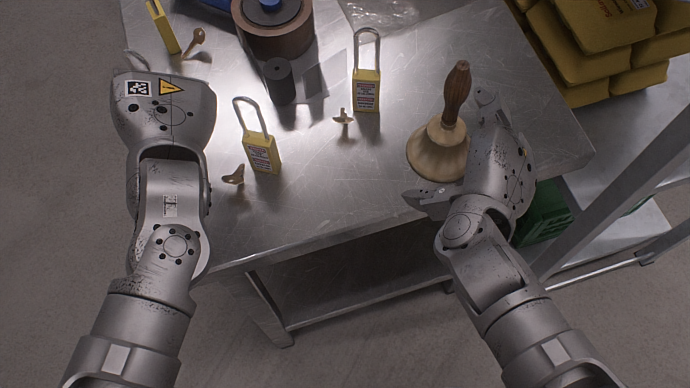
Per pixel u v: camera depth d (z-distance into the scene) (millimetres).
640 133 827
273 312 907
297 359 1212
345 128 636
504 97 653
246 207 591
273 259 587
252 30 634
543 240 1170
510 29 701
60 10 1687
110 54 1607
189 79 454
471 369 1199
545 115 641
